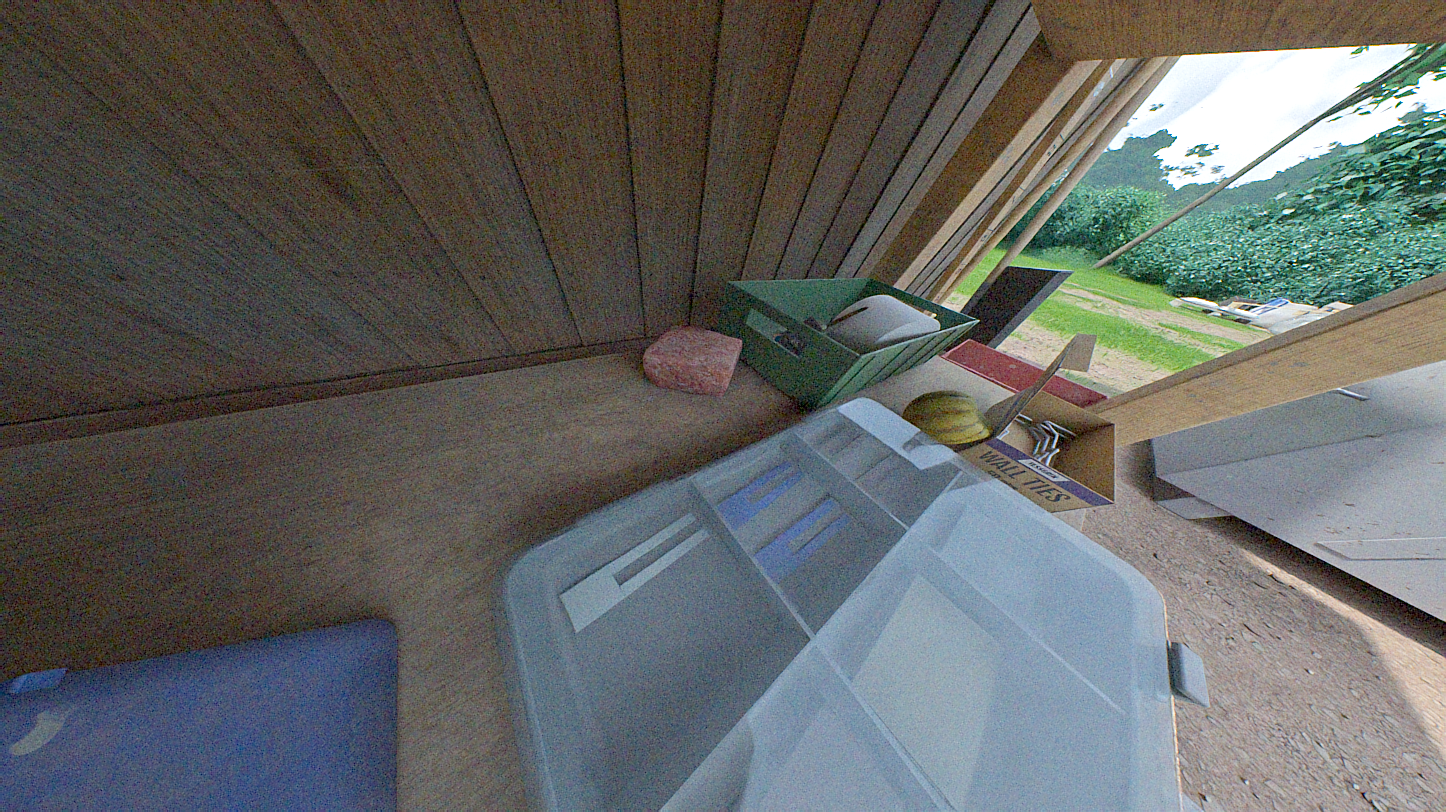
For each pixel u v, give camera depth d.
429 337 0.327
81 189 0.166
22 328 0.193
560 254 0.325
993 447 0.293
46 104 0.146
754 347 0.377
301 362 0.285
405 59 0.184
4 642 0.121
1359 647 0.438
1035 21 0.393
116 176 0.169
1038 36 0.317
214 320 0.233
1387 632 0.469
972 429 0.285
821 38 0.286
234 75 0.163
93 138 0.158
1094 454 0.328
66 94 0.147
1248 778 0.294
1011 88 0.346
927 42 0.342
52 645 0.123
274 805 0.082
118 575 0.142
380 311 0.284
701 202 0.363
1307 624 0.453
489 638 0.149
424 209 0.241
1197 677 0.147
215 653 0.089
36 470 0.169
